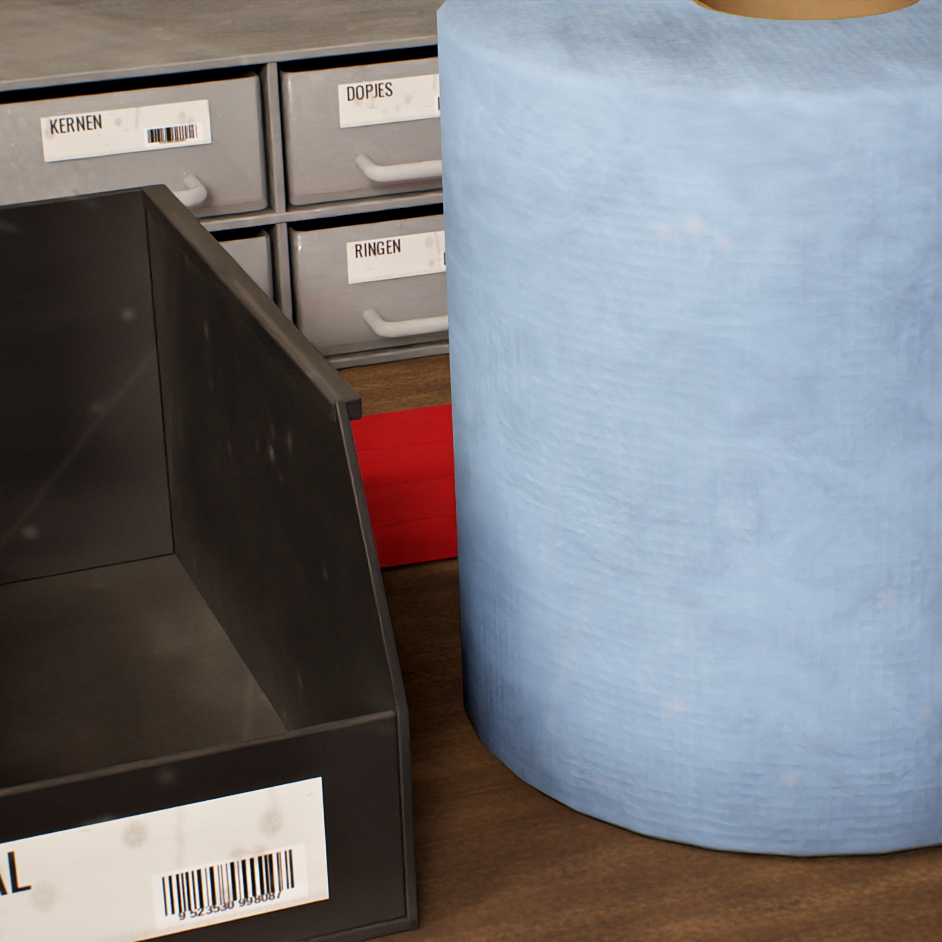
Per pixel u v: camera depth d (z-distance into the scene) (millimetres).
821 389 610
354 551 629
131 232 792
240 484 732
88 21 994
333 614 658
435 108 968
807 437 615
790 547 627
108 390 808
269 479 699
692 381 617
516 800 696
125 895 608
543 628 672
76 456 812
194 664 765
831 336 605
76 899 604
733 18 647
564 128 611
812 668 639
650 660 651
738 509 626
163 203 774
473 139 644
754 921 639
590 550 650
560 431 643
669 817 666
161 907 612
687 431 622
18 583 820
